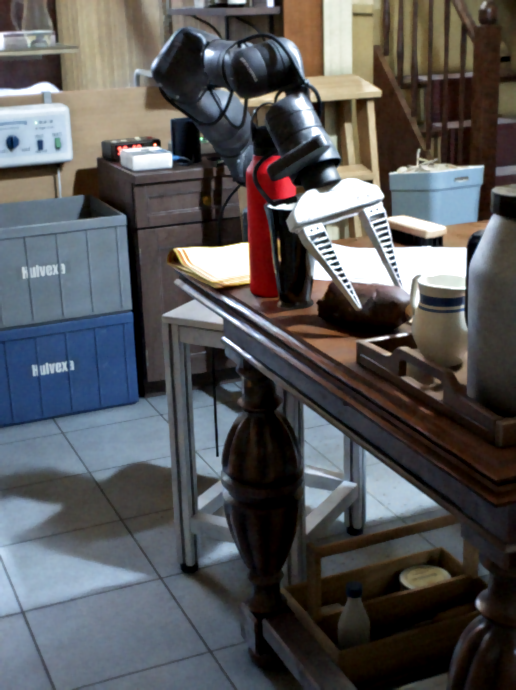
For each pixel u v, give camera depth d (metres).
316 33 3.114
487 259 1.079
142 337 3.270
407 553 2.395
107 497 2.712
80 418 3.227
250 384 1.835
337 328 1.444
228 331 1.830
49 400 3.205
